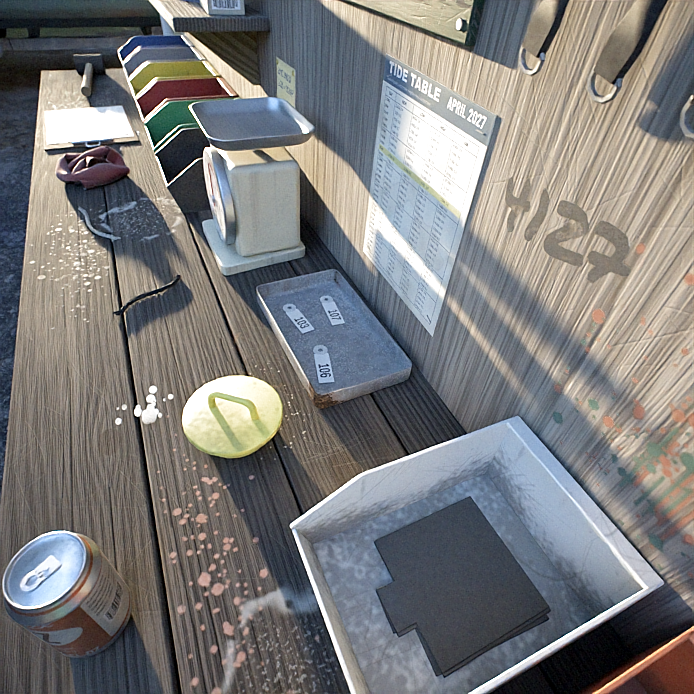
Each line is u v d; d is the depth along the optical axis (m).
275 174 0.735
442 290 0.559
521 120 0.389
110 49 5.615
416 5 0.460
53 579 0.330
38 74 4.682
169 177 1.053
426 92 0.495
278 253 0.839
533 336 0.438
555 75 0.349
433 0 0.435
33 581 0.328
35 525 0.474
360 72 0.617
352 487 0.421
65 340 0.672
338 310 0.751
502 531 0.494
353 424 0.592
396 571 0.449
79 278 0.783
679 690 0.363
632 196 0.317
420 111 0.513
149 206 0.980
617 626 0.429
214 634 0.413
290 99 0.879
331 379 0.639
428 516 0.492
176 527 0.481
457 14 0.411
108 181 1.030
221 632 0.414
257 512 0.499
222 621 0.421
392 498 0.478
